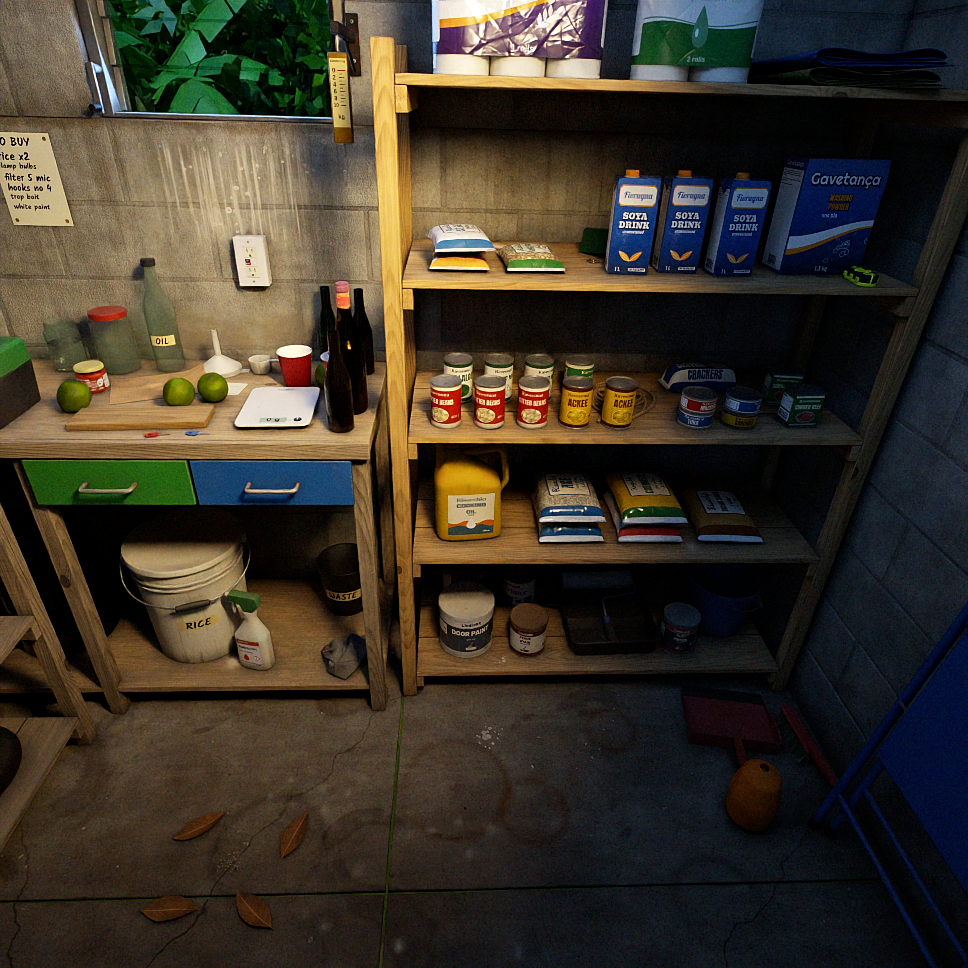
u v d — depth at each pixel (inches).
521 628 75.37
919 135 57.65
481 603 76.51
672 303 71.61
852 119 62.05
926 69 56.82
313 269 68.36
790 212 55.28
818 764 67.74
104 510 82.73
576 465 81.91
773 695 78.68
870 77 47.29
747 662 77.89
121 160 62.52
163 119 61.30
